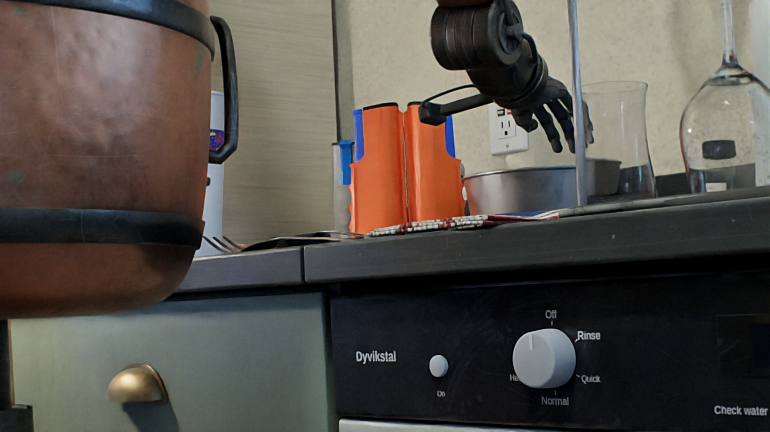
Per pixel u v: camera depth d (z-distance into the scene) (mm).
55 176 710
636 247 757
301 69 1850
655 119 1508
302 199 1843
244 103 1775
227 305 1114
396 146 1542
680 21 1475
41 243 711
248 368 1093
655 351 772
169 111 782
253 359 1087
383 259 928
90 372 1307
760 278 715
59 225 714
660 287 767
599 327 804
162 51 774
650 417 776
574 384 820
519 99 1203
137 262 773
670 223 738
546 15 1630
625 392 790
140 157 759
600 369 804
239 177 1765
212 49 856
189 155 811
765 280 712
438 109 1220
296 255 1005
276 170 1811
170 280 825
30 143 697
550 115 1342
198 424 1155
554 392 833
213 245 1151
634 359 784
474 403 889
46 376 1384
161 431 1205
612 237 770
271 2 1814
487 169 1718
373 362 968
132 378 1207
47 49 701
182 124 798
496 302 870
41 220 705
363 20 1899
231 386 1113
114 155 741
